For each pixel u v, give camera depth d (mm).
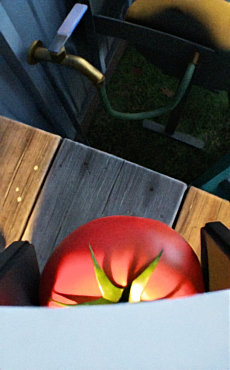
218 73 738
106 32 719
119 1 793
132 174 343
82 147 352
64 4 656
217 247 82
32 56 537
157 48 708
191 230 328
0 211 347
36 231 340
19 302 83
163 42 672
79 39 850
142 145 1267
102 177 345
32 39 604
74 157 351
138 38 696
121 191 341
